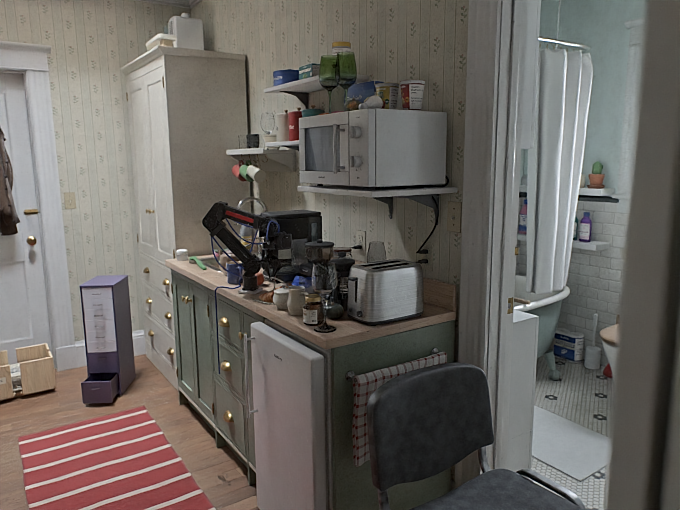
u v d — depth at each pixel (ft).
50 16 11.725
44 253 12.368
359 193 6.059
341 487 6.073
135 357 13.557
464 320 6.652
